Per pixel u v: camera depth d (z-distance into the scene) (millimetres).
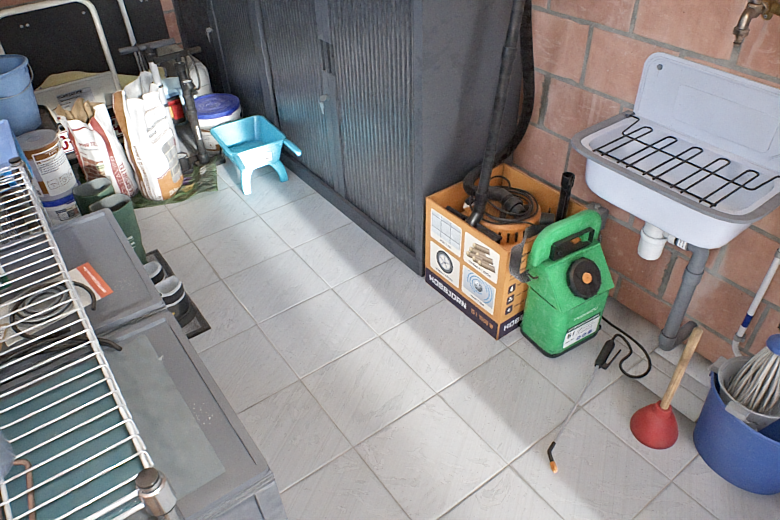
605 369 1826
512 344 1935
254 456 795
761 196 1434
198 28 3235
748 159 1475
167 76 3150
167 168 2607
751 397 1447
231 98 3032
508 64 1619
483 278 1864
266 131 2825
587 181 1610
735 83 1420
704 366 1831
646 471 1553
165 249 2404
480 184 1804
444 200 2009
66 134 2718
